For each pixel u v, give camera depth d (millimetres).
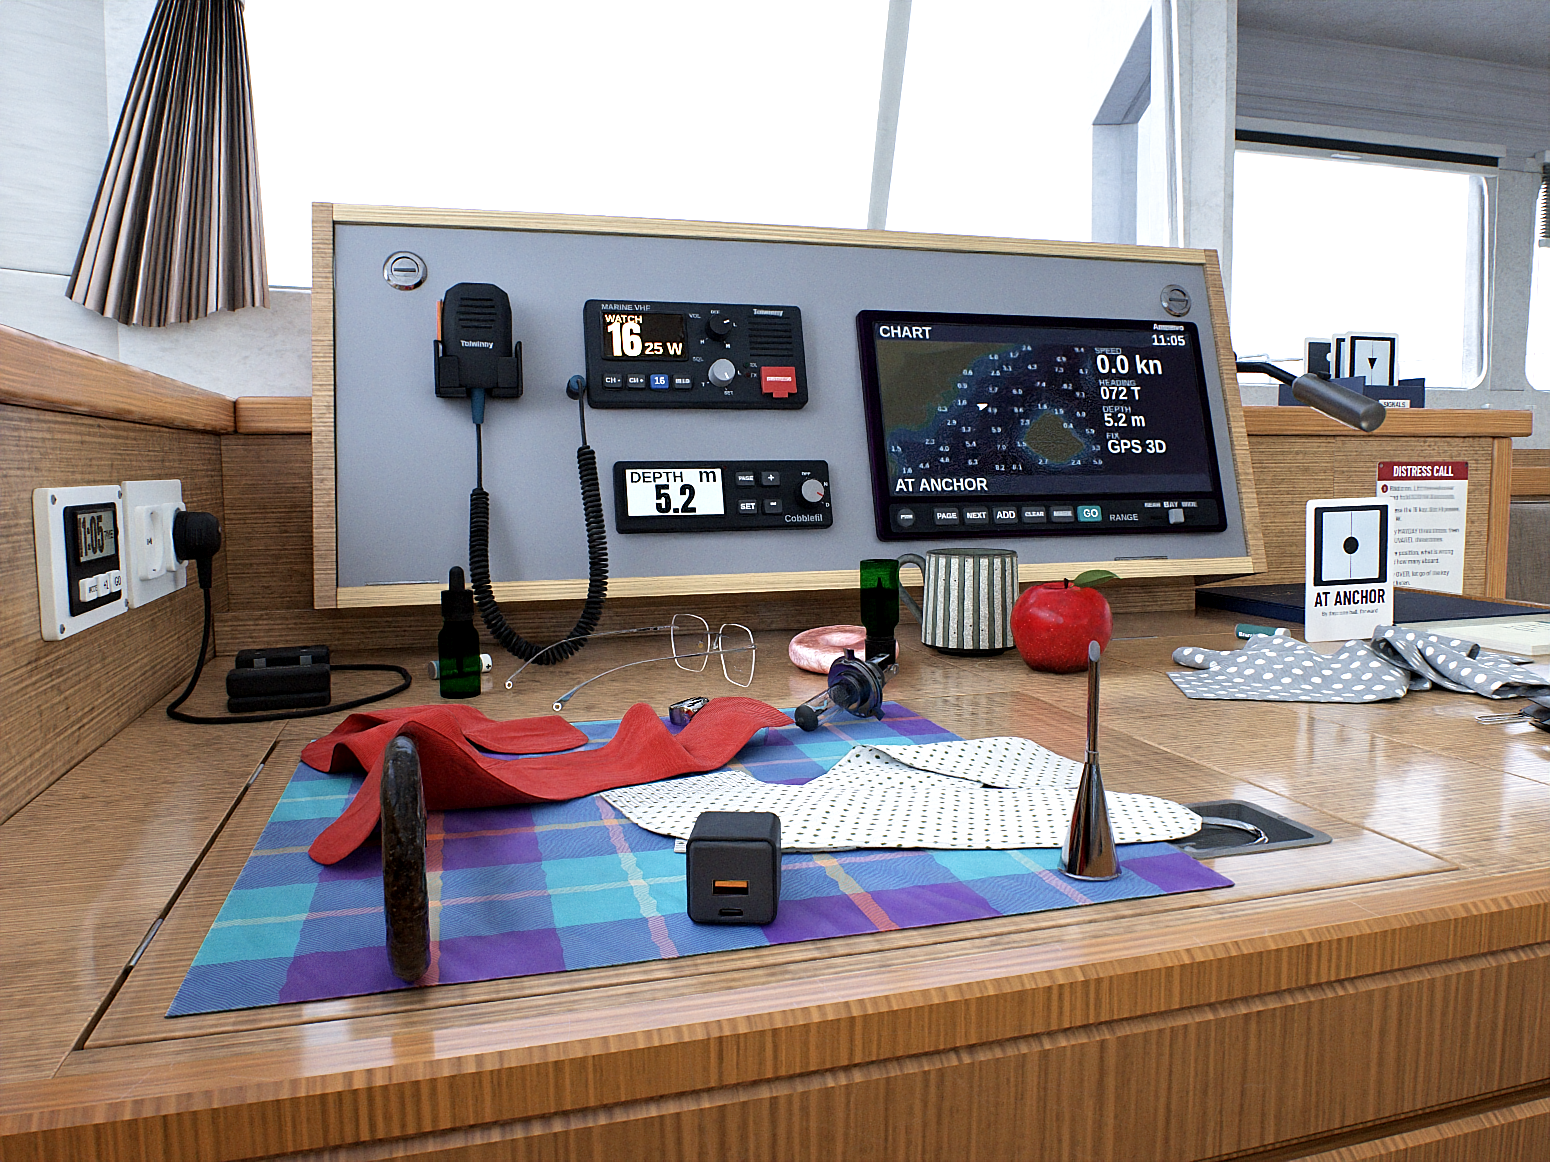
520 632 1047
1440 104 2475
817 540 1039
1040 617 853
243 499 1042
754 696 794
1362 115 2420
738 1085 292
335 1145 263
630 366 1001
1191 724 696
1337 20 2282
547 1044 278
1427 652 826
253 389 1043
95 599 630
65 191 949
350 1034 320
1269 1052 338
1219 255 1524
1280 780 570
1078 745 647
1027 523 1085
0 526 524
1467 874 435
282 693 758
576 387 980
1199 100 1508
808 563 1032
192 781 582
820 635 909
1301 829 491
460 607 787
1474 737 654
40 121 930
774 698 786
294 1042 315
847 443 1064
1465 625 1054
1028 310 1144
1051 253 1158
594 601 924
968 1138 311
